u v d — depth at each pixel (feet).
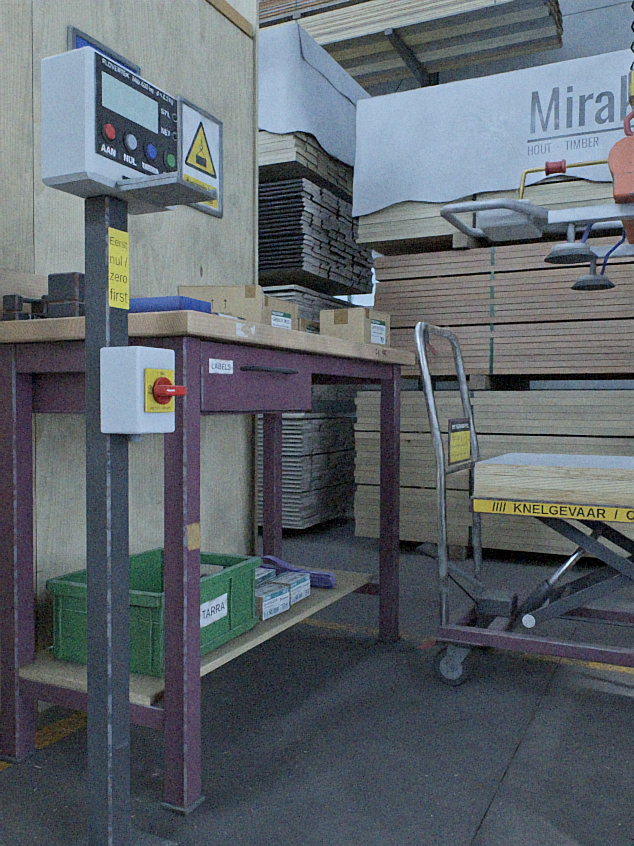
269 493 8.142
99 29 6.289
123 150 3.628
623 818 4.384
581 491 5.763
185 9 7.353
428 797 4.607
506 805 4.520
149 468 6.988
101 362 3.694
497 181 11.136
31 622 5.089
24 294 5.249
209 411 4.952
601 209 5.535
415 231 11.781
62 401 4.962
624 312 10.476
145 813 4.413
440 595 6.380
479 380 11.334
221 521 8.101
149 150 3.778
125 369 3.629
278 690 6.308
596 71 10.468
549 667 6.889
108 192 3.707
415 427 11.841
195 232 7.573
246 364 4.950
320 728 5.576
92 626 3.854
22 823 4.302
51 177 3.544
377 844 4.114
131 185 3.561
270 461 8.125
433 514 11.739
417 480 11.859
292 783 4.769
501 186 11.114
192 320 4.177
